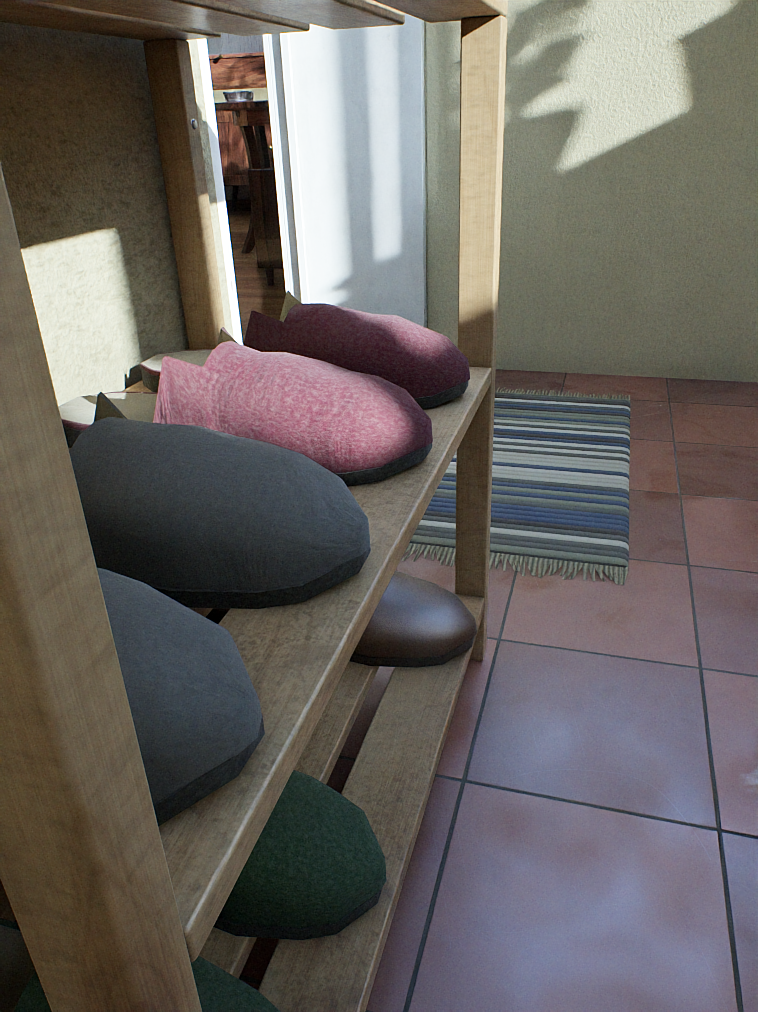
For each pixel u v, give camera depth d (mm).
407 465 456
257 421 445
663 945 515
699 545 976
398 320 571
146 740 223
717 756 661
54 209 538
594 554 954
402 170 1509
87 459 348
